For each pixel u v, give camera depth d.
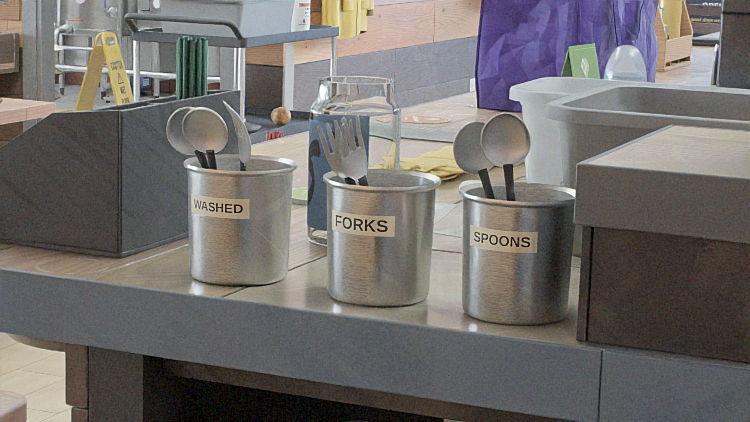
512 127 1.409
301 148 2.438
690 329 1.351
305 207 1.965
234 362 1.502
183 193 1.752
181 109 1.519
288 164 1.590
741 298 1.331
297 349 1.474
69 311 1.566
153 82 12.505
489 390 1.406
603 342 1.383
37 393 4.837
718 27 14.492
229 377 1.560
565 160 1.705
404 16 8.400
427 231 1.496
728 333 1.339
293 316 1.471
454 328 1.421
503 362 1.397
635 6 3.059
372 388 1.450
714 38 4.657
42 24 7.713
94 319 1.556
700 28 14.555
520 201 1.508
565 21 2.893
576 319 1.466
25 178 1.686
